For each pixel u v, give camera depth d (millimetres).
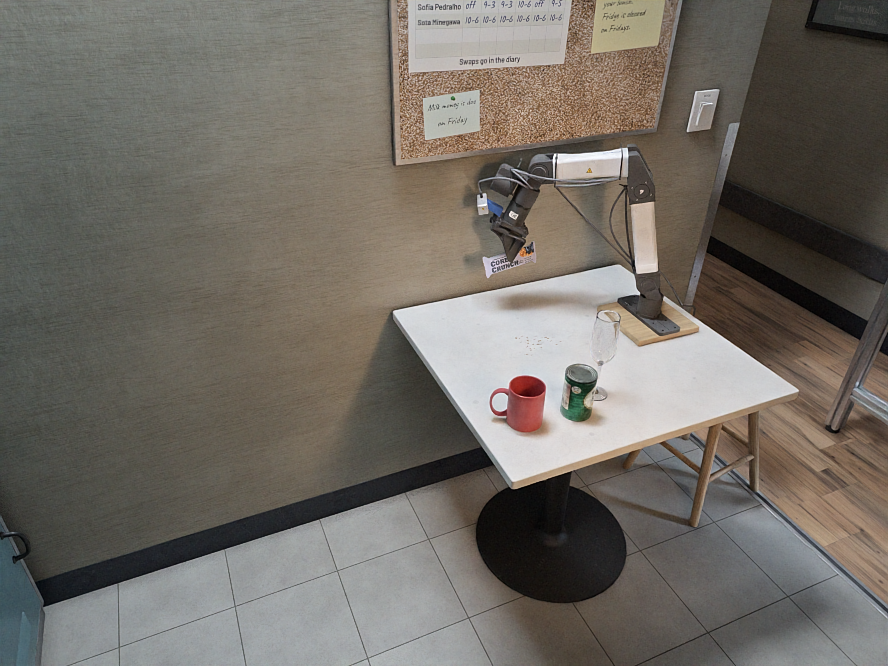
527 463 1369
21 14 1221
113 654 1793
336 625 1868
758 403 1552
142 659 1782
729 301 3440
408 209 1738
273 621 1876
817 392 2807
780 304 3422
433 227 1798
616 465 2417
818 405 2734
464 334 1775
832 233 3155
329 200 1636
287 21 1398
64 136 1342
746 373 1650
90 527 1844
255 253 1629
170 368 1695
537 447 1410
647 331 1772
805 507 2270
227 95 1423
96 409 1671
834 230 3142
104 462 1758
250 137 1485
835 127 3055
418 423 2154
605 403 1540
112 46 1298
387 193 1690
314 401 1936
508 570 2016
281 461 2001
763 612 1932
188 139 1436
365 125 1577
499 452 1395
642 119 1871
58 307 1507
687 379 1624
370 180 1653
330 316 1809
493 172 1786
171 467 1851
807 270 3339
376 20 1468
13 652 1572
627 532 2161
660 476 2376
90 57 1293
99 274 1506
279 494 2066
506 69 1628
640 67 1782
